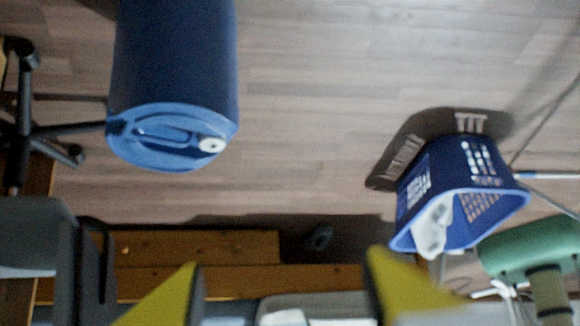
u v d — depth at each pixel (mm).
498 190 1802
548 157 2156
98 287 1350
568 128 1974
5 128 1546
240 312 2344
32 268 1515
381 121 1848
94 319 1276
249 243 2472
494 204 2066
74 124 1602
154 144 1211
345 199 2362
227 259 2421
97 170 2002
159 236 2425
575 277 3677
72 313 1178
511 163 2179
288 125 1830
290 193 2274
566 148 2103
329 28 1443
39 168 1849
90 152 1892
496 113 1854
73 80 1556
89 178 2049
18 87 1436
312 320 2269
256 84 1627
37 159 1864
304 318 2301
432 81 1674
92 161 1945
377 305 168
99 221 1448
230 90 1170
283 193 2270
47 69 1507
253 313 2349
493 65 1626
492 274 2865
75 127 1600
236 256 2433
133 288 2296
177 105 1062
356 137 1926
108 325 1426
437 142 1956
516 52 1582
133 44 1141
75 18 1352
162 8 1168
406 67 1606
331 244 2820
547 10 1441
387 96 1726
